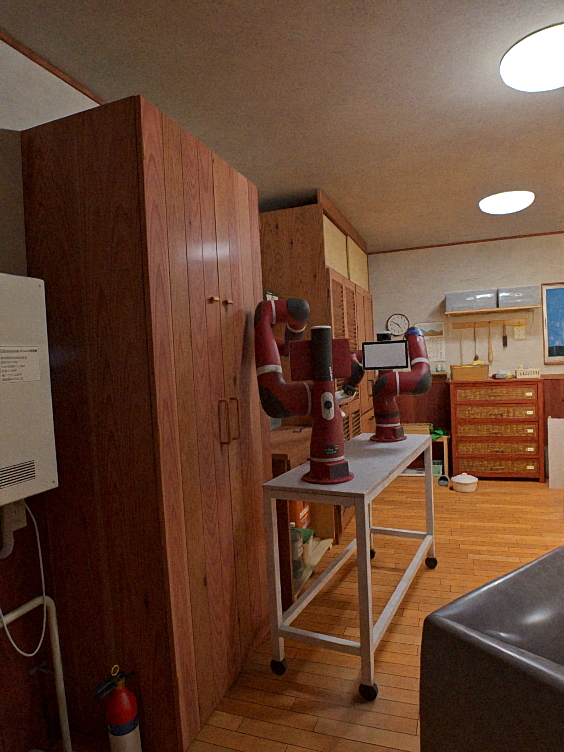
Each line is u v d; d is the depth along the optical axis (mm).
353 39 1633
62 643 1613
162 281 1472
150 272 1414
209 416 1721
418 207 3663
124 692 1441
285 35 1596
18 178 1544
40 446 1290
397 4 1464
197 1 1411
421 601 2420
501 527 3354
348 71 1828
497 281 4829
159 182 1471
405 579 2239
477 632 934
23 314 1253
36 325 1292
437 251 5013
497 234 4649
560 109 2175
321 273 3167
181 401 1550
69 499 1560
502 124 2319
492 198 3411
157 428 1421
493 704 848
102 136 1438
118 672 1451
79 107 1814
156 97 1939
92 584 1548
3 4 1352
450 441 5067
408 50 1706
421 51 1714
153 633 1474
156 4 1411
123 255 1433
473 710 884
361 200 3435
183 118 2128
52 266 1531
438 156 2696
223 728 1626
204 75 1805
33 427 1271
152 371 1421
